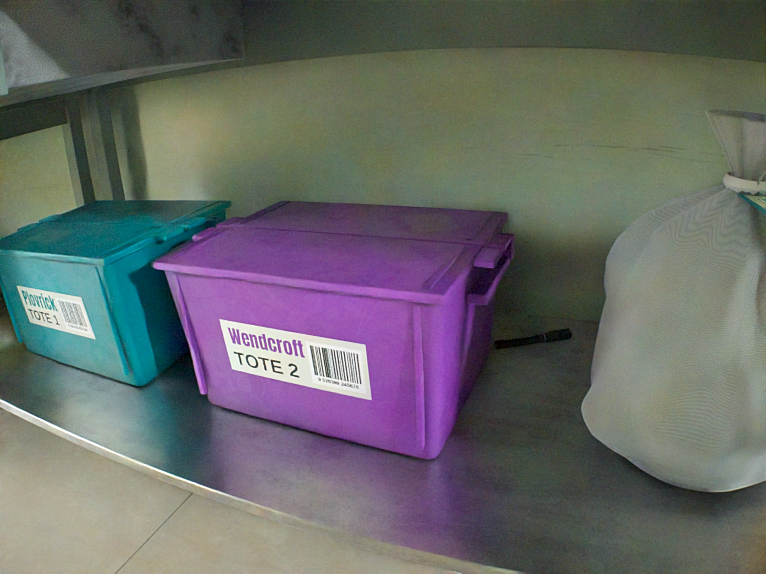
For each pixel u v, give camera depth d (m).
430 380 0.564
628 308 0.545
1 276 0.854
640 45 0.690
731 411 0.421
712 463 0.449
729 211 0.455
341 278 0.562
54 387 0.815
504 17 0.755
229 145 1.102
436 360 0.551
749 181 0.453
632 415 0.521
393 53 0.895
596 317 0.937
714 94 0.709
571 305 0.948
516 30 0.757
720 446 0.421
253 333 0.643
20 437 0.985
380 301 0.544
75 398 0.784
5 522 0.756
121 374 0.811
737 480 0.465
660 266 0.492
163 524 0.779
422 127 0.930
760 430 0.424
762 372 0.419
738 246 0.426
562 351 0.826
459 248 0.616
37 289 0.810
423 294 0.514
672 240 0.482
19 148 1.400
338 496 0.578
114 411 0.749
